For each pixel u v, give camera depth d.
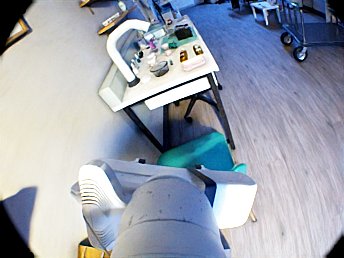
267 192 1.003
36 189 0.358
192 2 5.360
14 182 0.288
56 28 0.571
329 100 1.149
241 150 1.289
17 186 0.293
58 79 0.572
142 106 1.210
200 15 4.149
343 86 1.133
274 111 1.369
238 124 1.451
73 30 0.702
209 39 2.776
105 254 0.356
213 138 0.905
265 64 1.795
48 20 0.512
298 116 1.229
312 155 0.987
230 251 0.782
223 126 1.504
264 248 0.773
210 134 0.938
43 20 0.479
